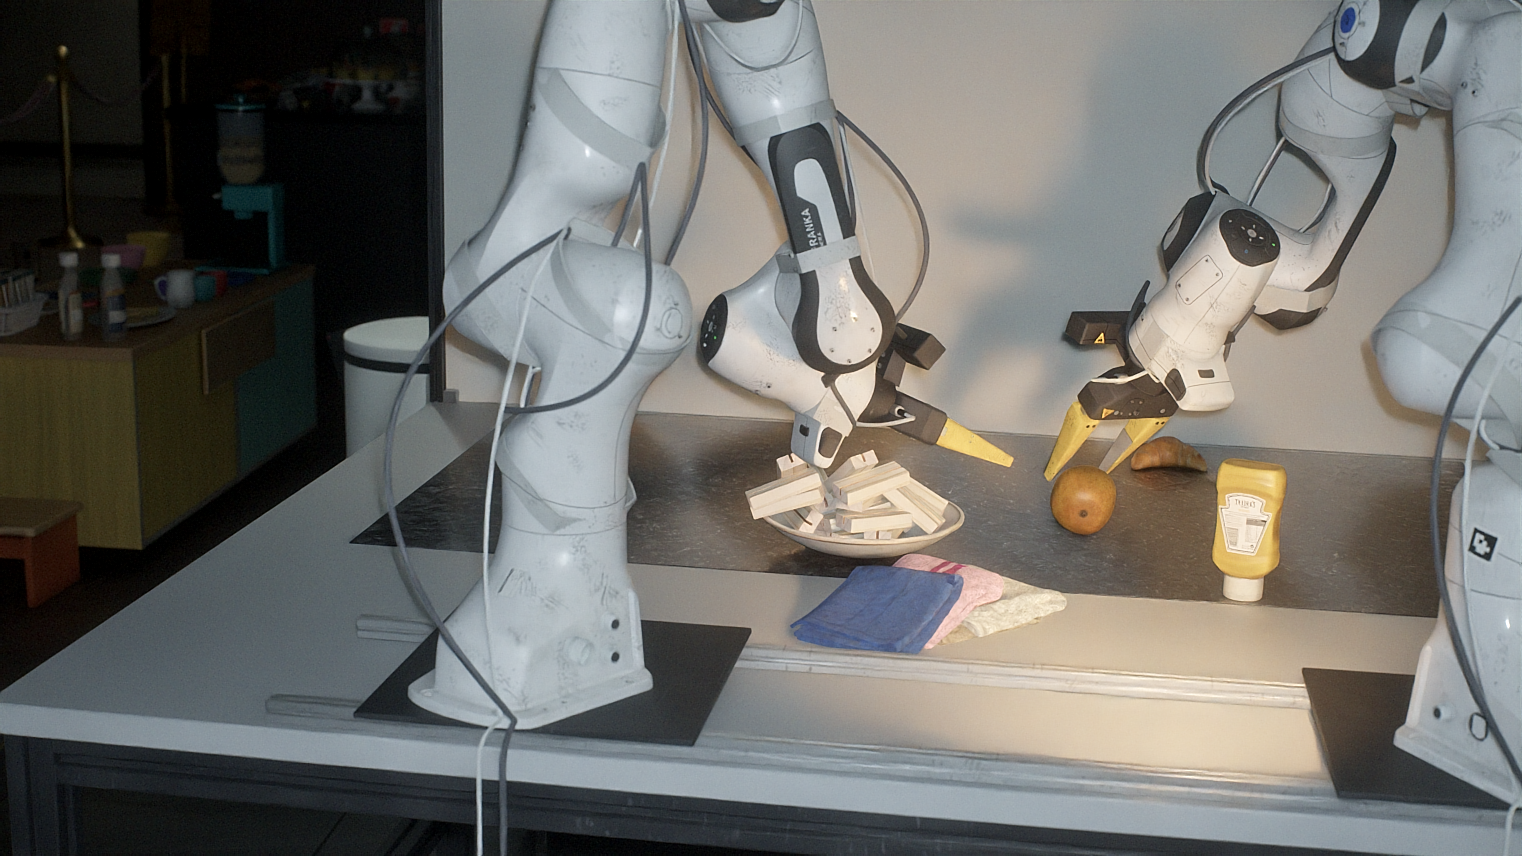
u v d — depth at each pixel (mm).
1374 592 2177
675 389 2941
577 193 1709
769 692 1848
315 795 1750
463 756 1709
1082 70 2751
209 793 1766
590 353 1667
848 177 1990
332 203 6957
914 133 2805
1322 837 1608
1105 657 1961
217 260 5763
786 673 1898
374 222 6956
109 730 1756
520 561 1748
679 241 1724
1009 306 2839
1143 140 2759
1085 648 1986
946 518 2298
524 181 1706
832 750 1669
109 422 4636
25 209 11066
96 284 5409
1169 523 2428
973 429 2886
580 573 1741
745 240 2876
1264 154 2738
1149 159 2764
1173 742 1750
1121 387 2132
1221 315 2033
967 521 2416
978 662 1884
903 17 2772
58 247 9685
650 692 1767
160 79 10880
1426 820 1598
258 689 1821
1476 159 1650
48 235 10109
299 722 1739
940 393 2882
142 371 4654
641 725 1691
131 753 1769
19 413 4655
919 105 2796
